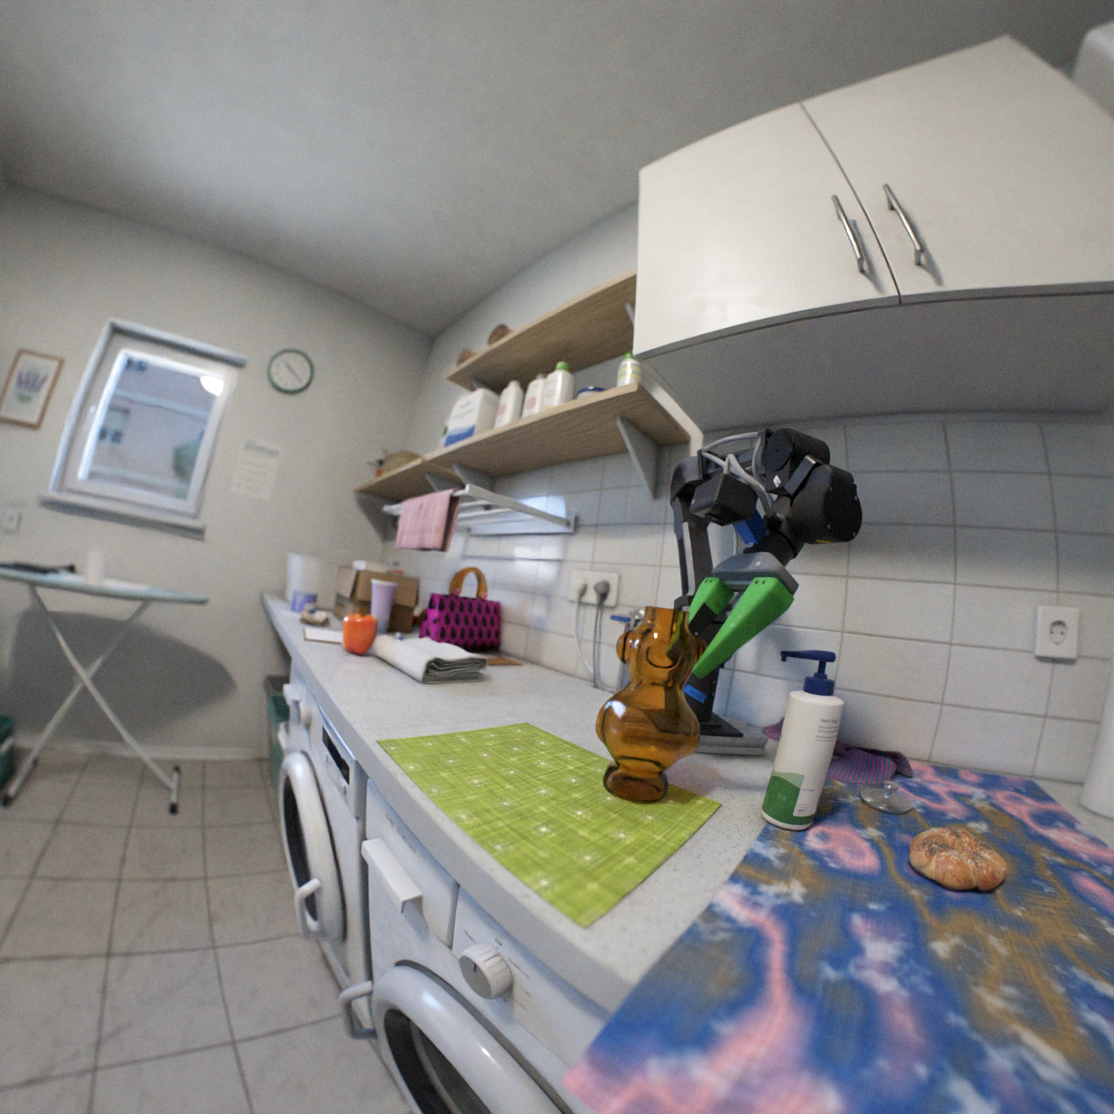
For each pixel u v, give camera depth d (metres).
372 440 1.962
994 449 0.348
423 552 1.664
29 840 0.391
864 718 0.484
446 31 0.403
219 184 0.796
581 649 0.959
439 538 0.854
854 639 0.522
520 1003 0.193
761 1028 0.080
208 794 1.129
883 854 0.198
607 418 0.781
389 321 1.926
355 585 1.135
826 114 0.277
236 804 1.151
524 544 1.177
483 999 0.228
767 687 0.623
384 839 0.375
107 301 0.832
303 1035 0.382
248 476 1.517
